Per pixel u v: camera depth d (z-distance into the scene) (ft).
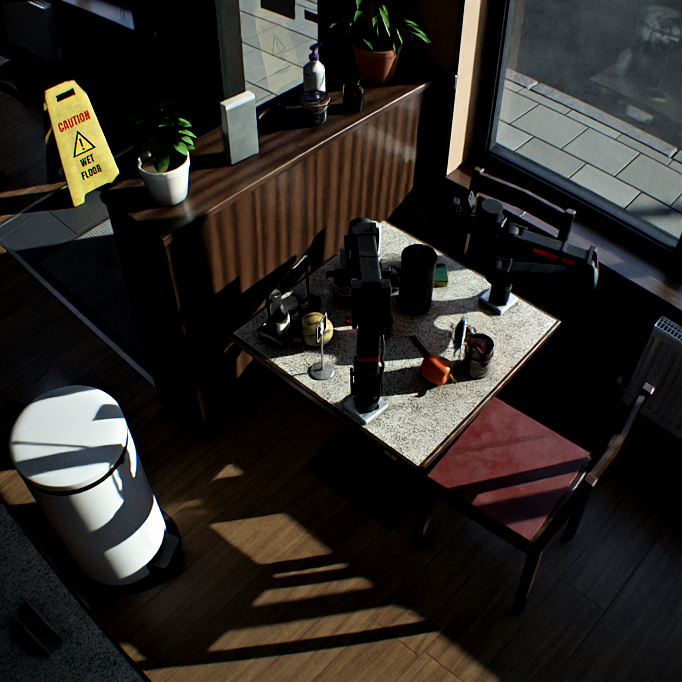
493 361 7.149
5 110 14.712
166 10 11.850
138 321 8.667
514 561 8.385
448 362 6.871
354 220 6.537
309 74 8.065
